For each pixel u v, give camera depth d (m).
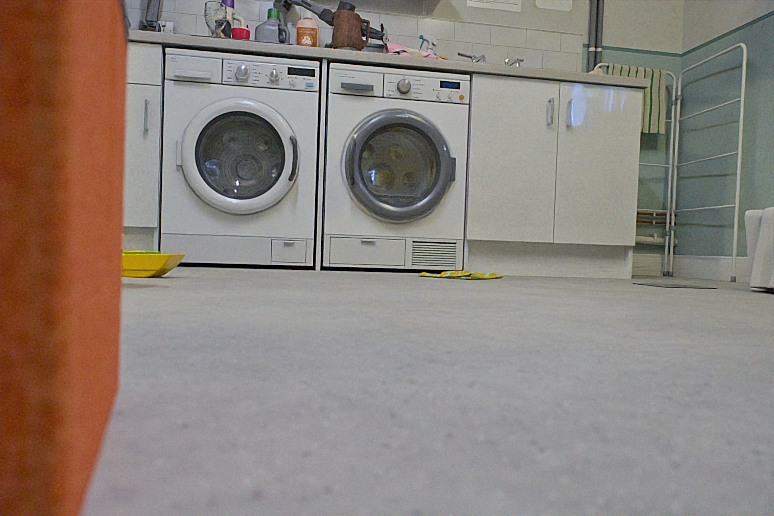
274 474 0.273
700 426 0.376
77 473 0.214
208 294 1.174
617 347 0.685
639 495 0.264
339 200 2.422
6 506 0.183
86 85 0.223
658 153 3.335
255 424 0.347
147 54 2.271
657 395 0.455
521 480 0.276
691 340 0.765
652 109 3.206
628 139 2.644
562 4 3.201
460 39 3.097
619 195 2.646
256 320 0.809
